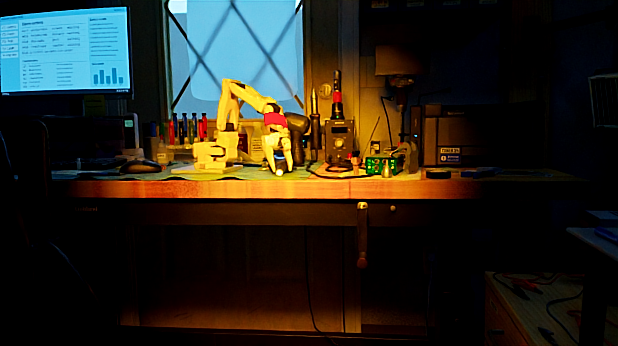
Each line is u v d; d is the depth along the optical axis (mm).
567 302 954
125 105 2037
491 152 1403
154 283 2131
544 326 848
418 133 1447
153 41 2008
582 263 1071
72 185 1249
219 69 1995
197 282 2110
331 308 2062
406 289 1988
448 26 1855
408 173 1280
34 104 2062
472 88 1872
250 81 1985
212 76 2002
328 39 1935
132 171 1365
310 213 1216
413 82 1593
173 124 1762
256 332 1798
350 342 1750
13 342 1000
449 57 1867
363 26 1886
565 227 1896
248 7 1954
